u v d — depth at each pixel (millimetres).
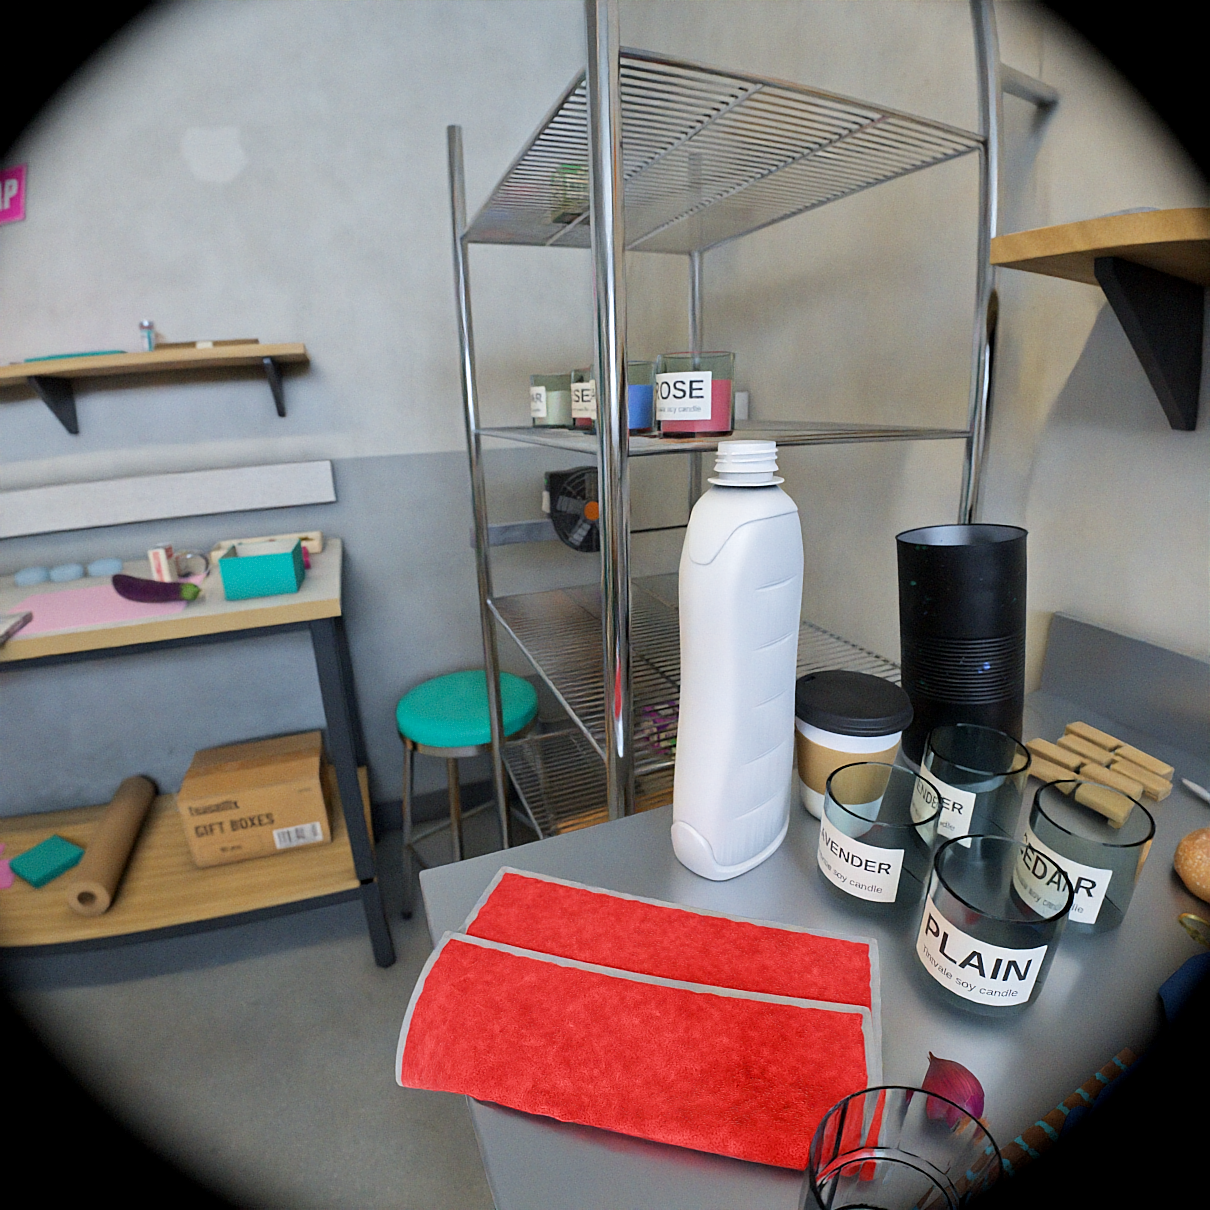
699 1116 257
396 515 1652
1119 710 579
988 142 527
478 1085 278
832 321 916
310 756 1428
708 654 383
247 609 1037
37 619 1008
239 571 1080
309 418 1518
